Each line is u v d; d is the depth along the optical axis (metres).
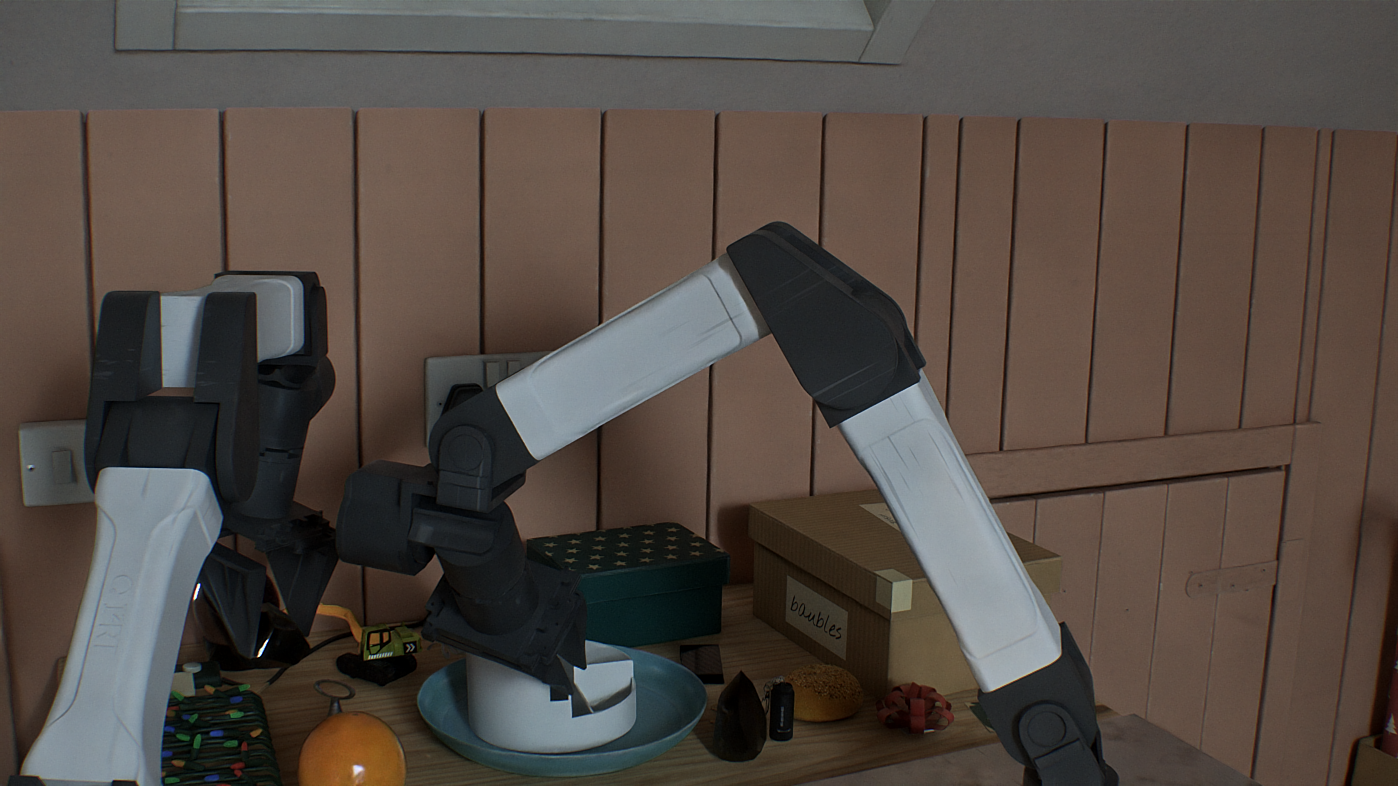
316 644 1.441
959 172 1.683
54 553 1.368
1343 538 2.033
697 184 1.558
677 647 1.465
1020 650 0.943
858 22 1.488
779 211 1.601
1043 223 1.736
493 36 1.362
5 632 1.357
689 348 0.957
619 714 1.235
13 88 1.262
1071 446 1.796
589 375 0.972
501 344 1.506
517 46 1.382
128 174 1.336
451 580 1.031
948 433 0.951
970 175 1.687
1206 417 1.889
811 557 1.433
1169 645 1.917
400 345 1.466
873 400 0.920
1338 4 1.663
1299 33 1.693
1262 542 1.950
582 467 1.565
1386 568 2.081
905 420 0.931
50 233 1.317
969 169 1.685
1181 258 1.829
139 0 1.210
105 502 0.840
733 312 0.940
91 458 0.868
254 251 1.393
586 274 1.528
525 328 1.513
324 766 1.056
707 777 1.191
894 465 0.944
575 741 1.211
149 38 1.248
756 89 1.540
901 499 0.949
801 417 1.657
